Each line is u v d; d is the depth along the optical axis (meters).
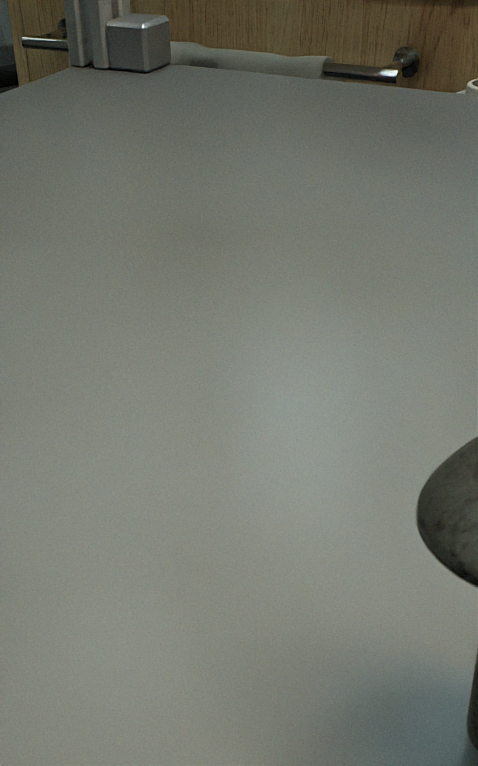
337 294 0.260
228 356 0.239
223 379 0.230
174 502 0.195
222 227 0.300
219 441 0.211
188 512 0.192
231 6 0.999
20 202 0.326
